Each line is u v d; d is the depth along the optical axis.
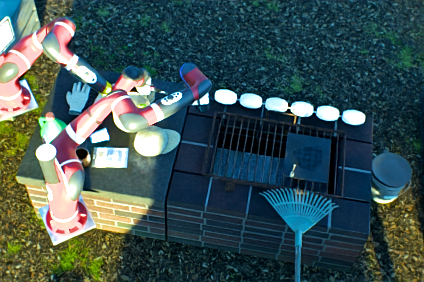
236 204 3.289
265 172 3.772
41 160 2.667
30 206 3.778
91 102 3.626
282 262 3.652
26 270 3.542
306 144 3.505
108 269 3.567
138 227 3.607
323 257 3.534
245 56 4.583
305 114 3.599
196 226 3.473
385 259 3.698
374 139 4.205
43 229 3.695
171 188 3.325
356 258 3.474
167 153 3.448
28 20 4.368
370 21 4.866
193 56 4.556
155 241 3.688
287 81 4.459
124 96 2.908
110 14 4.761
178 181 3.353
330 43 4.705
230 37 4.687
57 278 3.524
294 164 3.291
